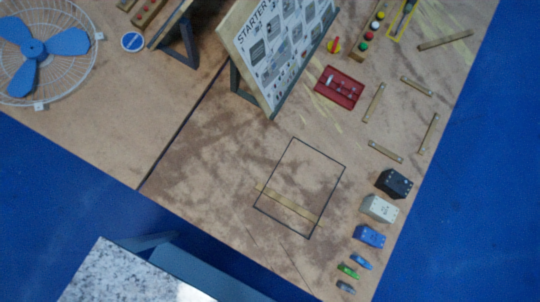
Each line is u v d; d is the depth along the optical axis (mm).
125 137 817
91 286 643
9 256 1430
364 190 855
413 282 1604
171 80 867
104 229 1501
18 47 839
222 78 885
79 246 1472
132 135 820
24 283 1412
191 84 871
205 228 787
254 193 820
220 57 900
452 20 1021
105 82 845
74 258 1458
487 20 1037
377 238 772
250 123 864
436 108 939
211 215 796
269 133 863
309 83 912
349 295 788
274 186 831
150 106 844
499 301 1630
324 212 829
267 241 796
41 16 869
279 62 796
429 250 1652
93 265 652
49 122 804
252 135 856
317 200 835
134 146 814
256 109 875
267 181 813
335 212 832
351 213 837
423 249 1650
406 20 1001
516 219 1747
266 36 715
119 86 847
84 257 1463
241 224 799
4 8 862
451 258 1655
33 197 1499
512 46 2021
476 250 1680
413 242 1652
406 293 1588
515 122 1892
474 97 1901
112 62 860
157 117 839
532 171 1828
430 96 941
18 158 1532
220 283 1290
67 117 812
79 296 636
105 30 880
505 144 1849
